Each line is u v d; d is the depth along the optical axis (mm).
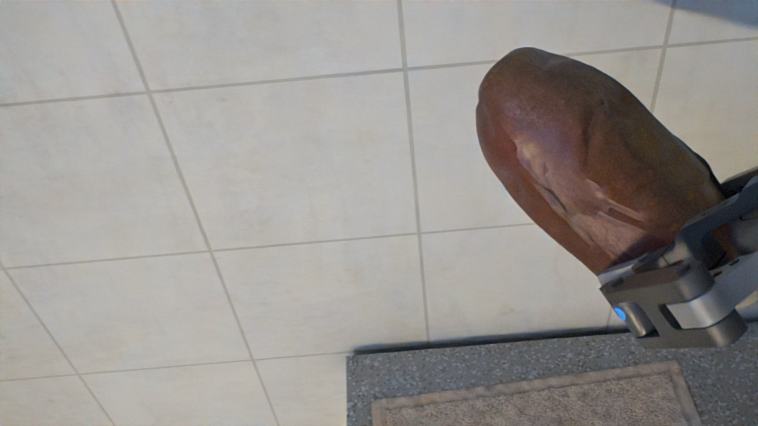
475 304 669
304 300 653
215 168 539
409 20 461
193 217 574
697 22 472
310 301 655
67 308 645
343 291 647
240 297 646
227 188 554
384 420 653
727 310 248
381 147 533
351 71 486
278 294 646
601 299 673
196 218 575
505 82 344
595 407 647
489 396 660
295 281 634
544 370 676
